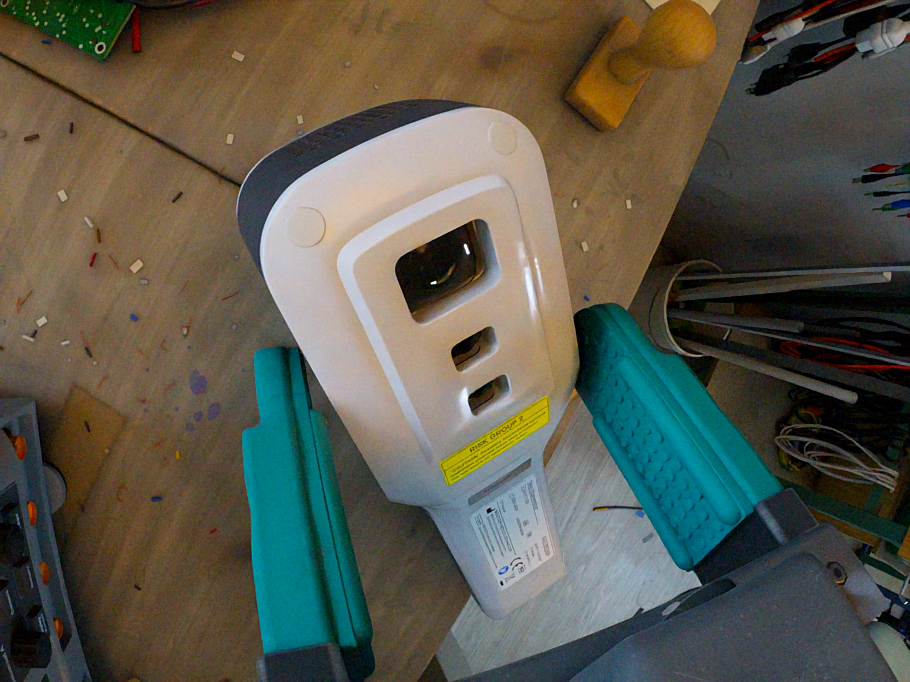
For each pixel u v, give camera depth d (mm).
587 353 143
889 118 545
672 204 272
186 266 206
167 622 217
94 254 192
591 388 144
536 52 239
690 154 272
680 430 108
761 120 720
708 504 101
